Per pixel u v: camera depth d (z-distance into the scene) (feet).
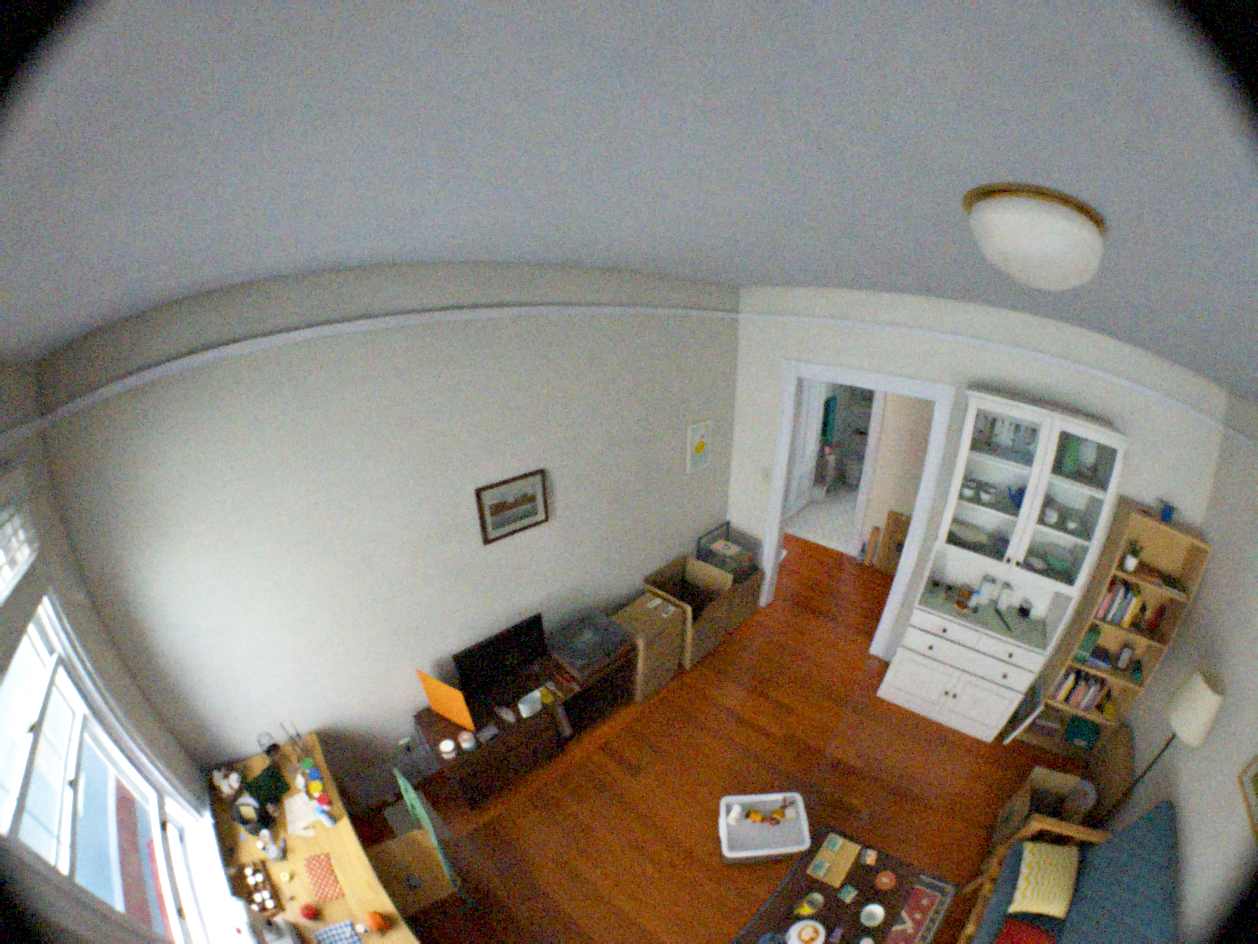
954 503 6.491
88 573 2.260
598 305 7.109
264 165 1.167
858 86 0.974
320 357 4.331
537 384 6.798
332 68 0.703
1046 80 0.381
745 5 0.650
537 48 0.912
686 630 9.614
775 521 11.248
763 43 0.842
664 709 8.844
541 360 6.721
